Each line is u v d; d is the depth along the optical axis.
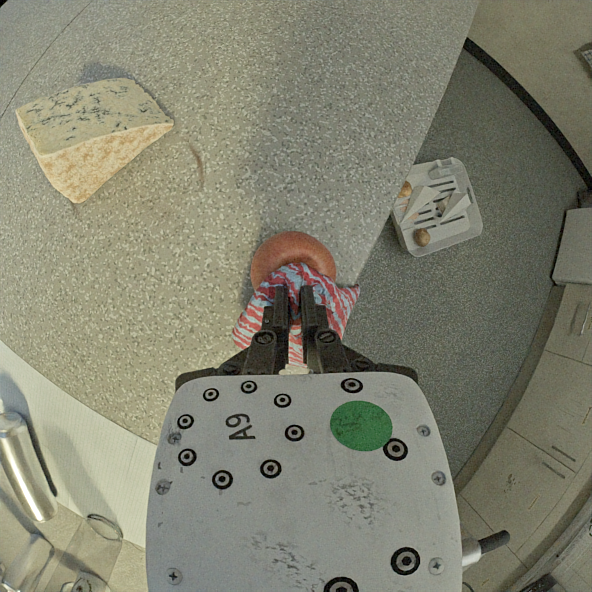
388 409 0.091
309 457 0.075
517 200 1.277
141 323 0.231
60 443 0.229
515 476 1.040
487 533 0.963
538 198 1.303
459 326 1.303
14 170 0.183
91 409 0.231
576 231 1.202
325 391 0.099
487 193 1.241
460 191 1.134
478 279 1.289
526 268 1.338
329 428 0.084
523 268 1.334
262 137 0.225
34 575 0.154
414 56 0.231
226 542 0.053
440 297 1.266
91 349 0.226
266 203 0.234
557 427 0.958
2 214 0.188
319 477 0.070
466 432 1.414
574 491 0.675
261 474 0.071
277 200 0.234
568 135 1.155
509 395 1.420
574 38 0.493
